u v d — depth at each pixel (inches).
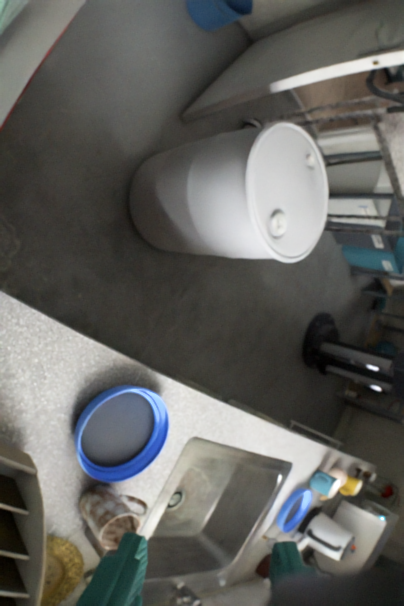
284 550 5.20
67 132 48.38
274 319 91.96
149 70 54.68
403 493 107.14
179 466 26.97
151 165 52.89
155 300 65.84
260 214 38.41
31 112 43.91
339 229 73.62
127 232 59.22
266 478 40.57
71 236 52.72
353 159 91.27
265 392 95.85
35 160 46.25
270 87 44.72
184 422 26.60
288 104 81.08
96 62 48.15
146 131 57.34
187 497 38.81
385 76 122.01
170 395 25.12
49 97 45.02
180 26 56.20
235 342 83.16
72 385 19.84
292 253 43.78
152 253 63.43
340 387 131.69
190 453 27.62
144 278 63.32
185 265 69.00
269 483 40.03
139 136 56.69
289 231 42.55
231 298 79.42
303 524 47.75
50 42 18.87
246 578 41.03
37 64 18.82
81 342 19.80
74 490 20.98
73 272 54.14
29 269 49.23
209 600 33.88
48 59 43.07
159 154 54.89
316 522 47.48
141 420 23.52
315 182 44.79
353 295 123.66
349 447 130.47
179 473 27.23
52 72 44.12
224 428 30.04
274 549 5.55
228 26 63.56
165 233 52.75
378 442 123.42
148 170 52.79
